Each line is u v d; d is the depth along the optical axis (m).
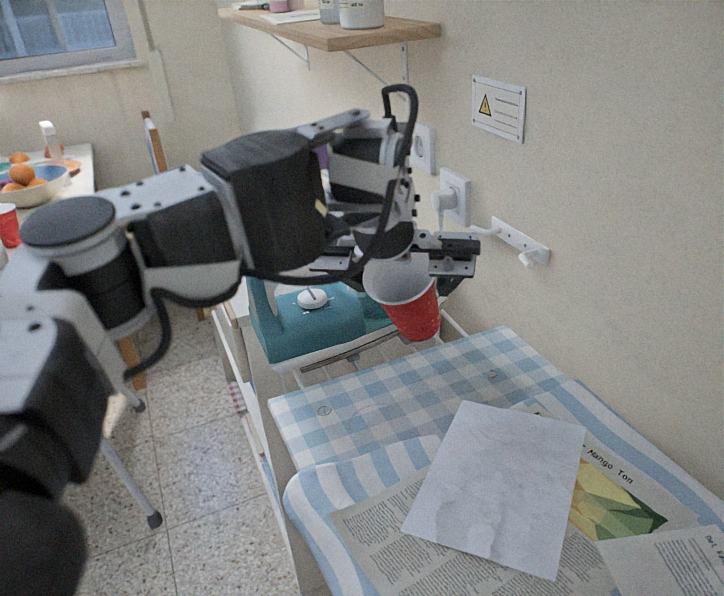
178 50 2.548
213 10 2.532
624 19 0.600
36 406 0.263
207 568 1.562
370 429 0.711
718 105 0.531
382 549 0.565
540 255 0.832
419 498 0.615
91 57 2.490
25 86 2.389
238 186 0.395
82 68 2.422
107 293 0.374
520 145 0.815
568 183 0.744
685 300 0.622
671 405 0.681
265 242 0.426
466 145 0.946
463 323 1.125
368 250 0.415
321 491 0.628
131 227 0.388
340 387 0.783
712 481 0.654
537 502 0.600
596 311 0.759
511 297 0.941
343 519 0.590
